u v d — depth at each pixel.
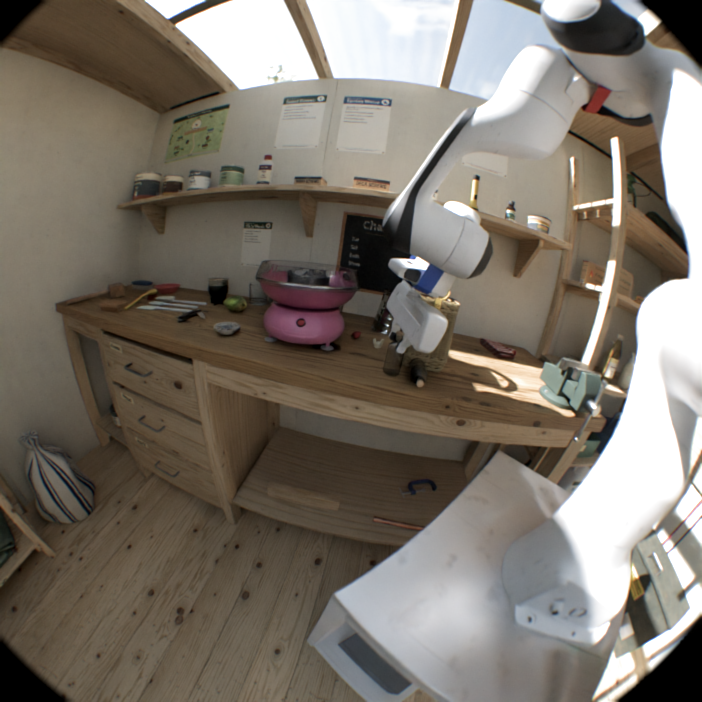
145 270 1.246
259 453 1.243
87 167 0.648
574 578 0.102
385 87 0.747
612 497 0.109
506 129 0.196
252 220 1.051
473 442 1.178
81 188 0.670
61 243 0.671
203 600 0.528
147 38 0.318
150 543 0.668
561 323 0.924
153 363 0.676
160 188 1.065
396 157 0.861
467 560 0.219
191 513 0.893
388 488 1.053
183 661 0.254
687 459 0.058
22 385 0.541
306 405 0.609
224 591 0.594
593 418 0.442
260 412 1.189
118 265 1.082
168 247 1.169
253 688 0.238
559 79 0.111
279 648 0.420
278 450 1.202
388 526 0.853
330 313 0.666
